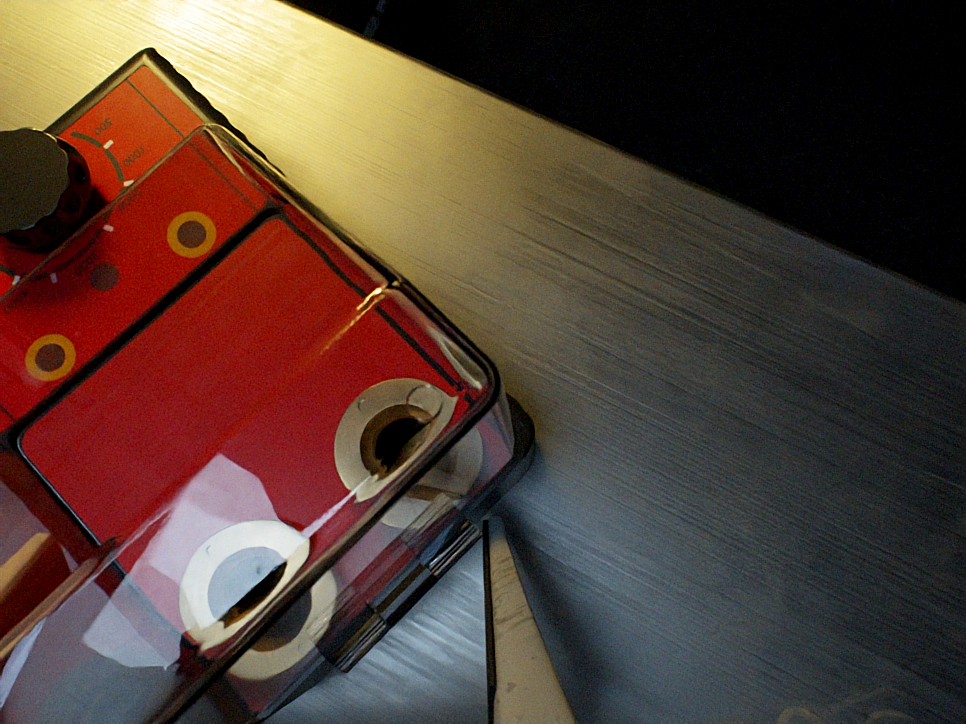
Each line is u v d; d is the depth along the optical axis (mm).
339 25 254
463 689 204
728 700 199
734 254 227
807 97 1177
